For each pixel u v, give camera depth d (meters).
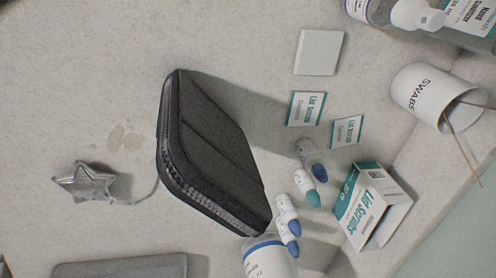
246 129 0.338
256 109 0.325
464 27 0.262
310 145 0.354
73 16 0.231
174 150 0.161
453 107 0.322
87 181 0.306
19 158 0.294
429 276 0.390
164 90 0.238
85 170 0.303
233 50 0.278
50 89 0.261
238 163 0.225
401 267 0.436
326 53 0.294
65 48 0.244
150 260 0.428
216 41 0.270
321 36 0.282
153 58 0.266
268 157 0.372
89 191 0.312
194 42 0.266
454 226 0.359
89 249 0.400
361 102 0.353
